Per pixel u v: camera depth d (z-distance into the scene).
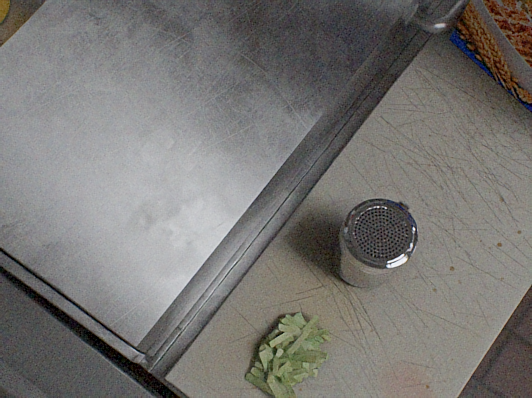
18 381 0.594
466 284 0.598
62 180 0.510
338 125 0.660
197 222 0.549
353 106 0.667
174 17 0.542
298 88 0.583
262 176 0.571
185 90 0.545
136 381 0.594
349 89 0.620
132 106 0.529
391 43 0.652
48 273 0.507
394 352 0.580
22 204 0.500
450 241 0.610
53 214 0.508
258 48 0.568
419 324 0.588
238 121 0.562
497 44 0.620
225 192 0.558
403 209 0.521
